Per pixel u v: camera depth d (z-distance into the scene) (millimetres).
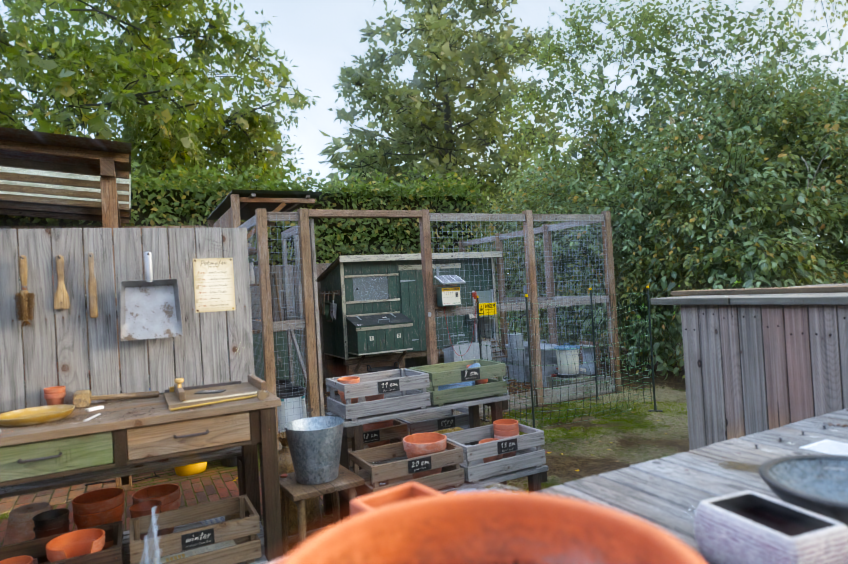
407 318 6876
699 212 6068
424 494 923
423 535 581
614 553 521
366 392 2679
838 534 832
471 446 2590
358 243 8276
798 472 1199
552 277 6815
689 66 6723
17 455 1841
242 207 6012
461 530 588
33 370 2278
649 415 4875
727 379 2496
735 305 2447
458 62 18929
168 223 7077
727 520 905
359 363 6657
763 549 842
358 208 8293
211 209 7388
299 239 4529
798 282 5791
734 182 5976
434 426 3161
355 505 880
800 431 1686
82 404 2250
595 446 4051
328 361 7474
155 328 2428
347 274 6829
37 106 11553
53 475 1883
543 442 2778
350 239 8046
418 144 20892
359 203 8183
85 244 2375
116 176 4204
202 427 2094
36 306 2290
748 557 865
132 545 1994
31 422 1957
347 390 2636
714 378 2553
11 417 2076
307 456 2324
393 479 2644
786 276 5840
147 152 11463
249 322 2662
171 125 10199
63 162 4055
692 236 5746
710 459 1482
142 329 2406
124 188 4694
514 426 2848
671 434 4256
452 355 5145
